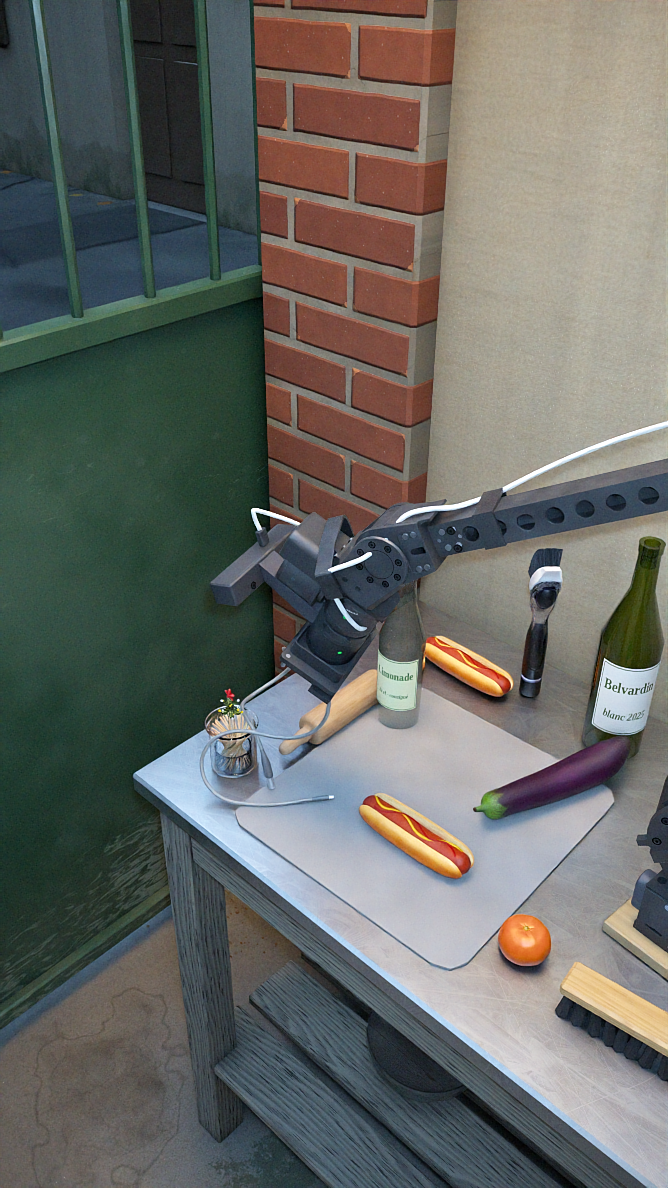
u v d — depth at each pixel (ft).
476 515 2.904
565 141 3.719
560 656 4.766
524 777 3.868
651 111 3.458
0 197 24.484
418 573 3.043
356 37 3.976
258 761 4.128
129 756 5.733
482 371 4.413
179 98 22.116
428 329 4.453
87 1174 5.275
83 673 5.217
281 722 4.333
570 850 3.722
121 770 5.729
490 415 4.480
